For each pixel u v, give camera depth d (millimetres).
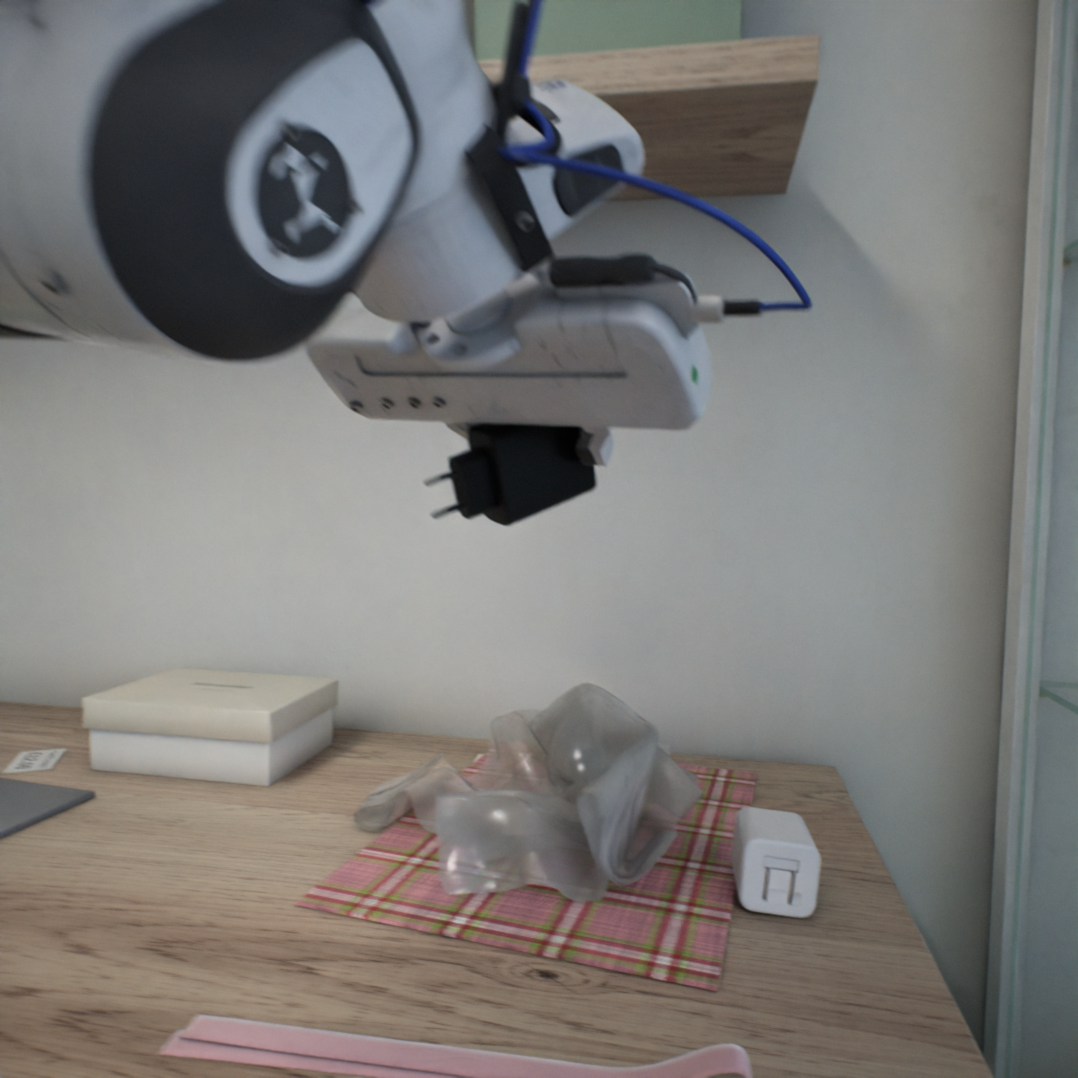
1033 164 656
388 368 412
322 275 225
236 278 207
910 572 720
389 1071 331
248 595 840
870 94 706
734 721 755
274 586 834
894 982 400
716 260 737
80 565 874
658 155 647
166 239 195
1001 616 708
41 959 405
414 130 241
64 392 867
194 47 190
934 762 724
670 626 761
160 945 419
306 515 823
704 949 422
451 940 430
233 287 209
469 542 793
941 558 715
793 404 731
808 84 531
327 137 214
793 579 739
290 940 426
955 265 701
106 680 876
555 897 473
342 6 213
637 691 770
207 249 200
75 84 185
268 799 619
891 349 714
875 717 732
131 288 201
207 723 648
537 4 294
